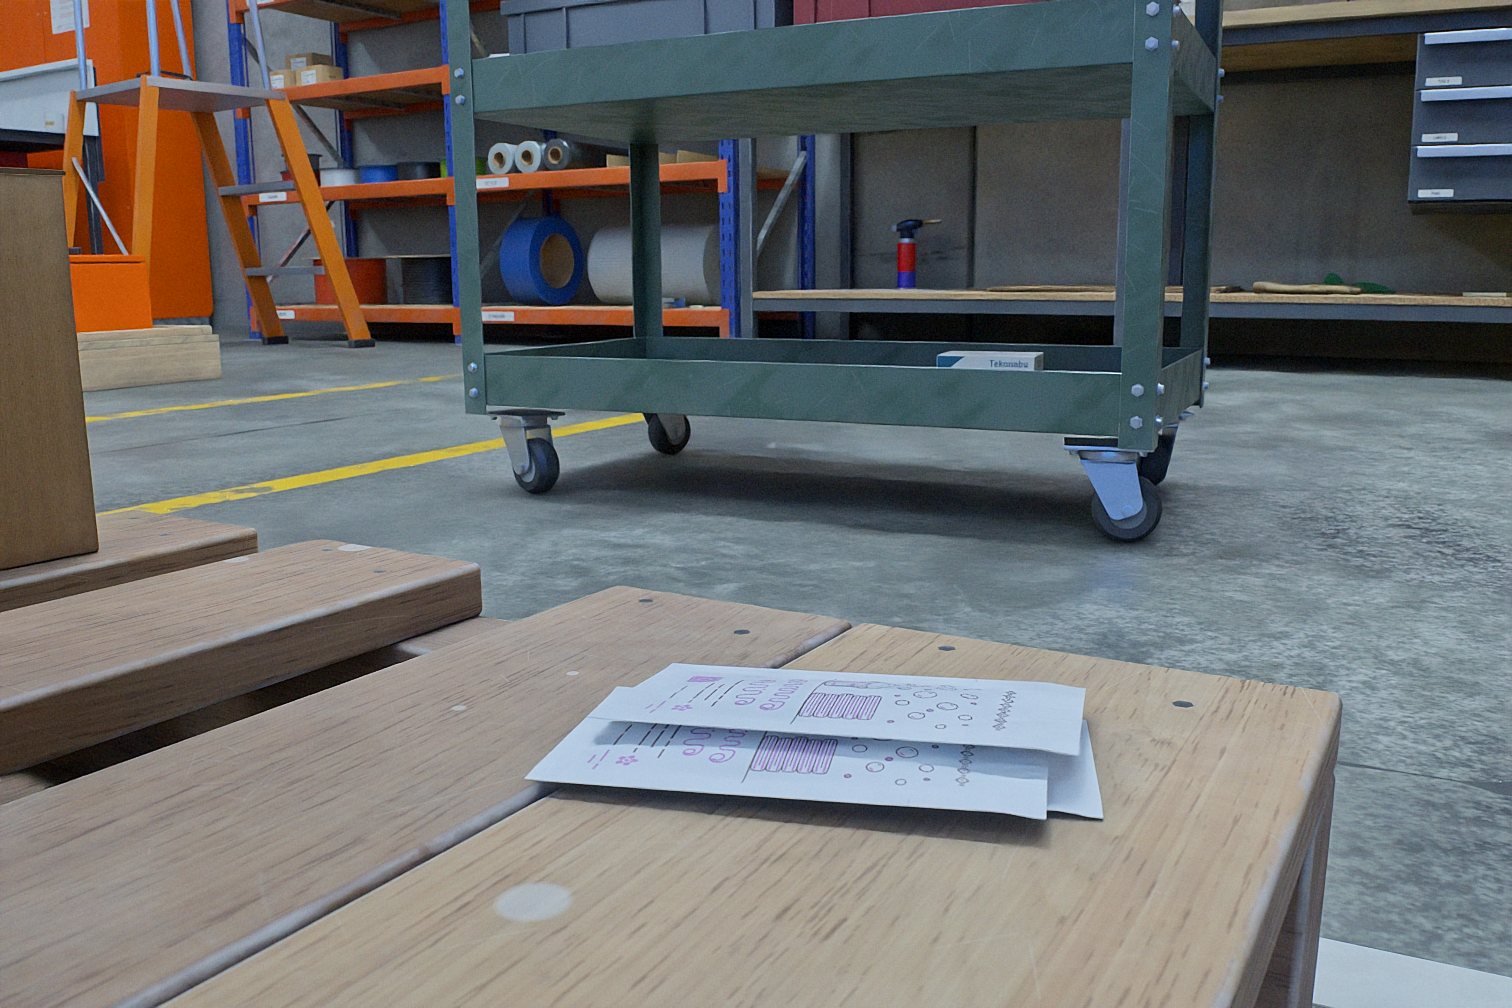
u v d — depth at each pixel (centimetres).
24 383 48.5
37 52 583.2
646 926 21.9
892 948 21.1
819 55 121.0
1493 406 238.0
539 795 27.9
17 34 588.8
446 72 444.9
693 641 38.9
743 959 20.8
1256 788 27.4
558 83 134.4
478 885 23.4
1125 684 34.5
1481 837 57.1
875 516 134.4
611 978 20.2
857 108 139.4
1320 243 371.2
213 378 322.2
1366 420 216.4
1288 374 311.6
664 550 118.8
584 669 36.2
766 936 21.5
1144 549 117.6
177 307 592.4
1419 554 114.5
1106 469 118.6
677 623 40.9
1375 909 50.8
